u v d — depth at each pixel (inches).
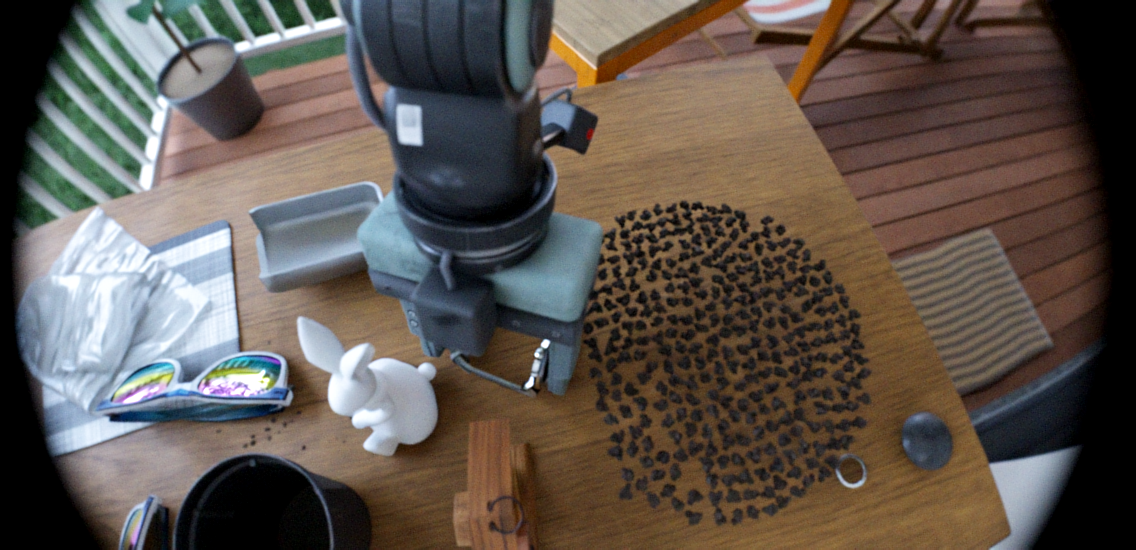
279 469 9.99
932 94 62.34
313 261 13.77
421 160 6.74
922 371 12.81
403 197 7.86
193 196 15.69
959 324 47.68
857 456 11.72
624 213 15.15
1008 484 17.02
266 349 13.33
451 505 11.59
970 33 68.59
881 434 12.11
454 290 8.21
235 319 13.62
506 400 12.69
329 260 12.83
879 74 63.82
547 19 5.93
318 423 12.45
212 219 15.27
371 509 11.53
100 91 68.13
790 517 11.32
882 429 12.17
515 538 8.59
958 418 12.19
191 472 11.81
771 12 47.54
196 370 12.94
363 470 11.94
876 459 11.84
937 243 52.18
